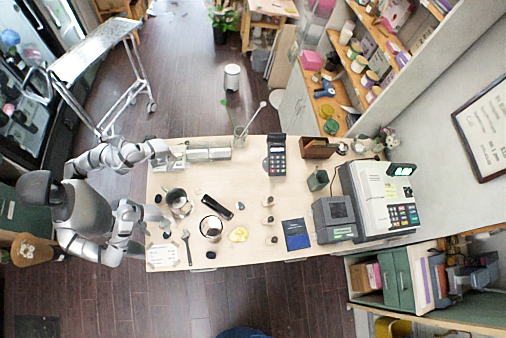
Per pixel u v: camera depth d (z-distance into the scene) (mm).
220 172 953
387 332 1516
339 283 1847
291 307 1714
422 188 946
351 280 1759
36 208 1210
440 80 730
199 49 2371
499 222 565
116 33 1128
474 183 662
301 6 1961
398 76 750
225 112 2133
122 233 611
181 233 847
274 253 896
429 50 596
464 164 698
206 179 931
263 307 1675
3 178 1102
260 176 982
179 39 2381
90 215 672
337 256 1916
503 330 532
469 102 611
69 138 1636
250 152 1008
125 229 609
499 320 612
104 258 618
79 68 992
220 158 972
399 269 1163
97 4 1562
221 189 931
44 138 1284
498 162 547
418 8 693
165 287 1574
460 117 673
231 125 2099
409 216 908
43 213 1288
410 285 1068
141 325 1445
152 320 1476
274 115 2234
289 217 953
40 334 1195
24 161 1079
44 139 1285
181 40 2381
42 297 1294
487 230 628
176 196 853
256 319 1637
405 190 947
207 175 937
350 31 1101
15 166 1023
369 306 1494
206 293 1625
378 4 871
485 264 781
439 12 486
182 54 2298
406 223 886
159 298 1539
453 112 693
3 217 897
